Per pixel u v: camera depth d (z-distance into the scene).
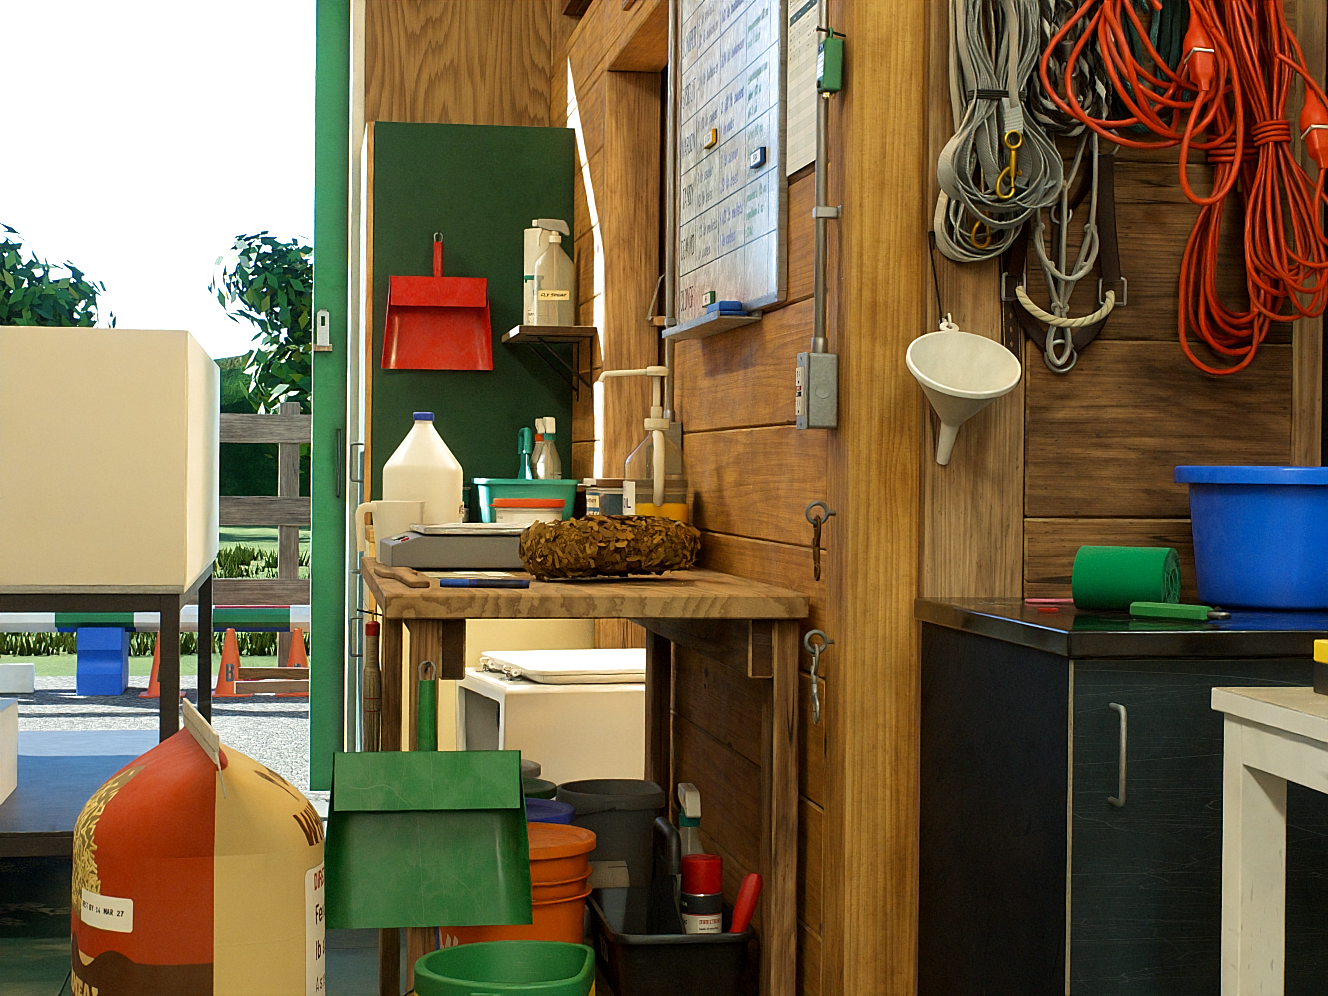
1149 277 3.020
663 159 5.551
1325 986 2.438
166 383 4.839
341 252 6.837
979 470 2.985
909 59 3.004
